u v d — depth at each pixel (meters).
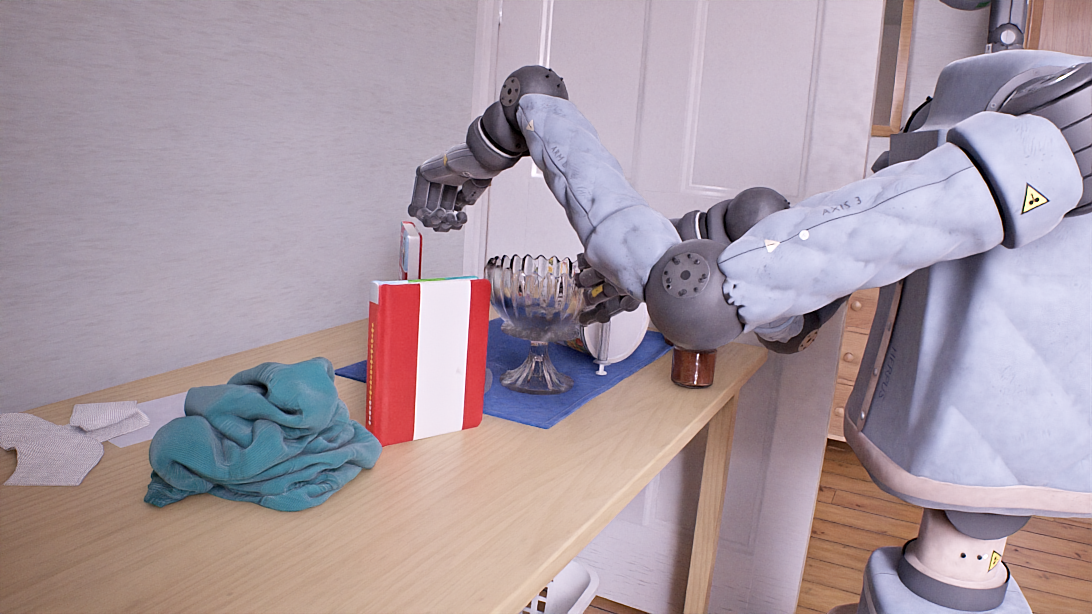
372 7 1.549
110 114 1.089
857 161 1.622
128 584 0.656
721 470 1.642
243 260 1.366
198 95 1.221
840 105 1.620
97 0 1.035
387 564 0.732
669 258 0.664
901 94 3.237
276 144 1.389
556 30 1.914
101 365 1.143
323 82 1.466
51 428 0.947
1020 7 0.776
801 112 1.675
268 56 1.336
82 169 1.065
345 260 1.609
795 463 1.785
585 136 0.765
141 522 0.761
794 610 1.852
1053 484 0.699
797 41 1.654
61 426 0.956
